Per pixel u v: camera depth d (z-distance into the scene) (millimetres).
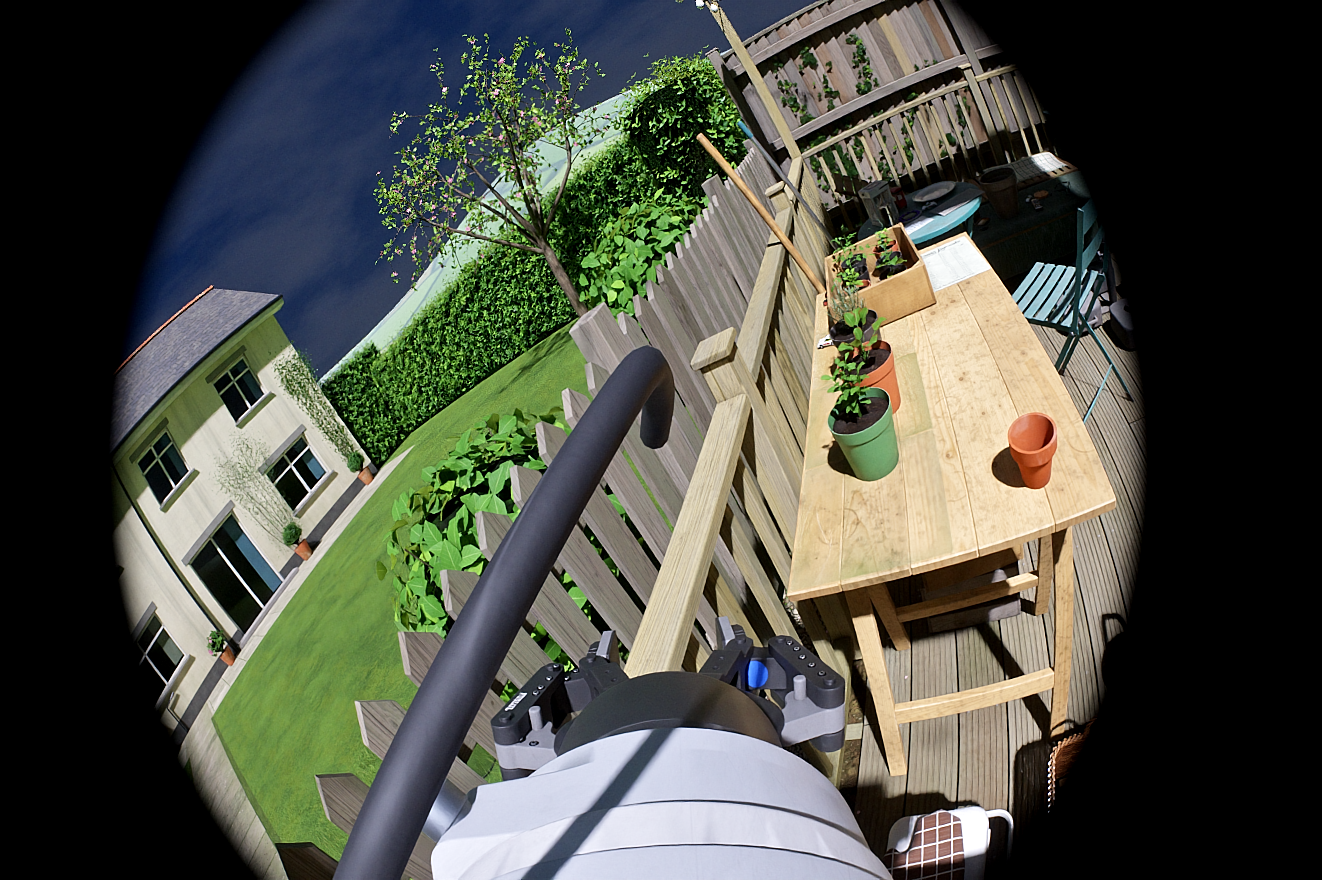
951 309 1113
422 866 586
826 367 1304
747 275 2376
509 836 70
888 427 842
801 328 1789
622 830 63
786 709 172
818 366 1335
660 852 57
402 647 693
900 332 1194
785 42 3009
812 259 2248
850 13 2679
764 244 2823
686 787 74
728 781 76
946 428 858
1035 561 1190
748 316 1385
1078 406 1392
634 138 3973
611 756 87
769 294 1425
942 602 1121
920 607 1158
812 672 180
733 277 2198
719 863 54
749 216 2739
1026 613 1111
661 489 1323
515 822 73
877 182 1802
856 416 894
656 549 1255
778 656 205
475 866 69
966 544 662
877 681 1001
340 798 531
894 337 1196
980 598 1064
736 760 83
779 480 1161
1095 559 1017
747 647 216
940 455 824
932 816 702
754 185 3082
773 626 1029
